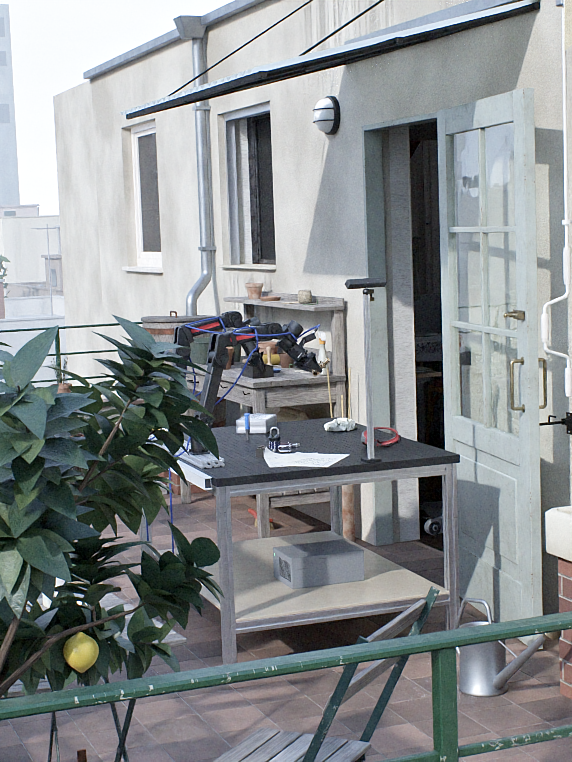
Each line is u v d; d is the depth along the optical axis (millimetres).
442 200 6077
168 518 8116
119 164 11271
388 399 7185
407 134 7121
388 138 7084
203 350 8171
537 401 5270
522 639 5470
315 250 7684
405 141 7120
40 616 2378
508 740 2093
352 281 5174
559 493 5577
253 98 8388
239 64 8566
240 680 1909
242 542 6376
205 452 5413
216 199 9145
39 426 1675
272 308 8354
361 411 7278
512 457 5457
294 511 8185
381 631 2913
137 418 2032
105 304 12017
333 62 5791
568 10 4863
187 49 9468
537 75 5501
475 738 4512
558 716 4683
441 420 10724
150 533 6217
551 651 5384
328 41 7319
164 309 10412
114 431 2067
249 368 7380
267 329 5501
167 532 7742
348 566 5594
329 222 7480
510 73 5684
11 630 2189
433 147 11666
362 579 5620
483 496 5816
